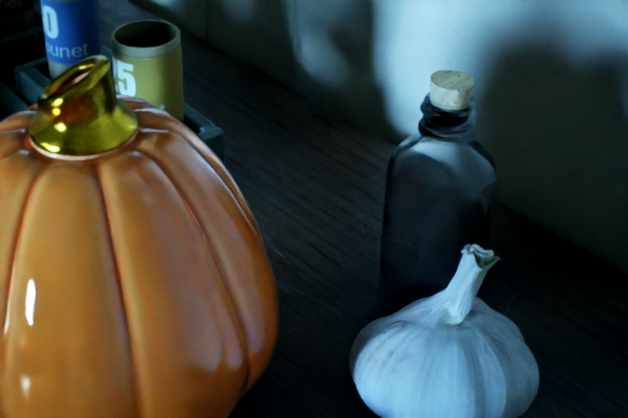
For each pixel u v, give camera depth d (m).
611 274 0.441
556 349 0.402
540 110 0.466
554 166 0.472
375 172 0.501
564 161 0.467
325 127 0.534
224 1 0.611
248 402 0.375
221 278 0.316
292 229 0.462
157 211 0.300
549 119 0.464
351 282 0.433
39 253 0.291
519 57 0.464
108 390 0.299
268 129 0.531
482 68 0.483
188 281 0.304
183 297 0.303
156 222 0.299
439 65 0.503
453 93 0.357
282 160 0.507
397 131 0.543
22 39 0.539
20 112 0.325
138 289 0.297
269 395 0.378
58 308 0.292
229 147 0.516
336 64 0.558
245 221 0.330
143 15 0.640
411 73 0.519
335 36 0.551
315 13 0.555
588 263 0.447
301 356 0.396
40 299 0.292
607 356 0.399
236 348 0.320
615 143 0.442
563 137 0.462
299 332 0.407
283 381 0.384
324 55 0.563
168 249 0.300
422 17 0.499
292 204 0.477
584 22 0.430
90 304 0.293
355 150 0.516
